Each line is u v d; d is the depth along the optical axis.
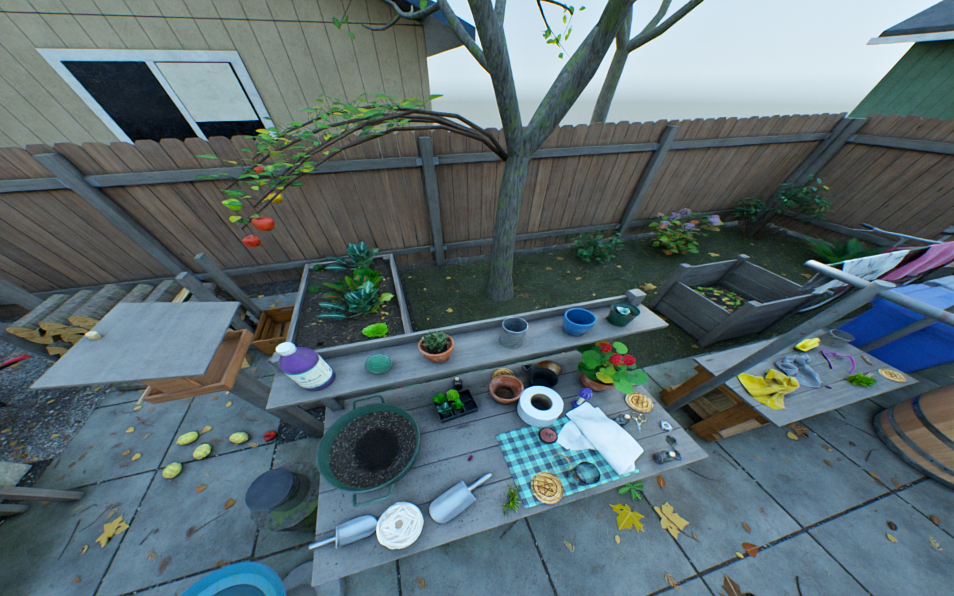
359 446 0.956
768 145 3.374
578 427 1.051
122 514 1.470
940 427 1.498
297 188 2.439
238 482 1.585
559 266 3.410
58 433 1.811
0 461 1.547
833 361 1.593
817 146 3.564
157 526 1.429
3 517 1.465
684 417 1.875
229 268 2.864
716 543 1.364
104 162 1.990
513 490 0.907
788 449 1.710
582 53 1.627
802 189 3.273
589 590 1.241
